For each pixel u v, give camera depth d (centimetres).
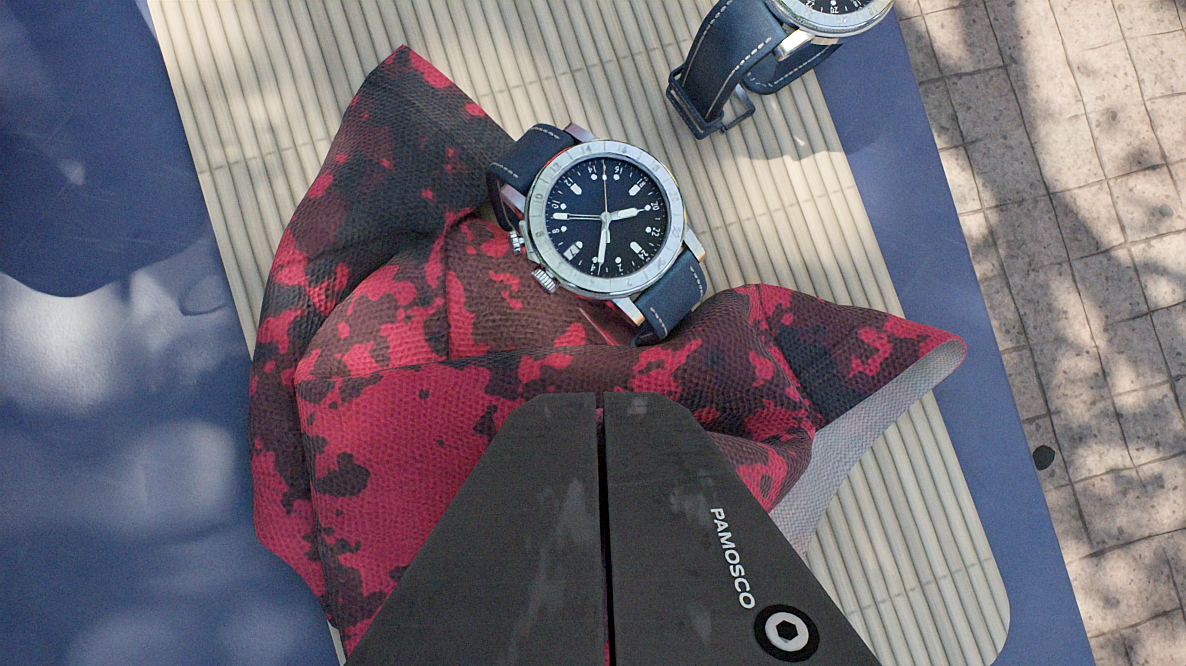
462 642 9.7
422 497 23.4
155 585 25.2
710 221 28.3
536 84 28.3
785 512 26.2
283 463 24.7
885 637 27.0
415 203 24.9
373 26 27.9
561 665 9.4
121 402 25.8
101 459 25.5
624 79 28.6
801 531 25.9
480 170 26.4
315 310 24.7
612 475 12.1
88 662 24.7
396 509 23.4
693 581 10.5
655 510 11.5
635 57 28.8
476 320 25.2
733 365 22.4
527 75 28.3
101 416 25.7
